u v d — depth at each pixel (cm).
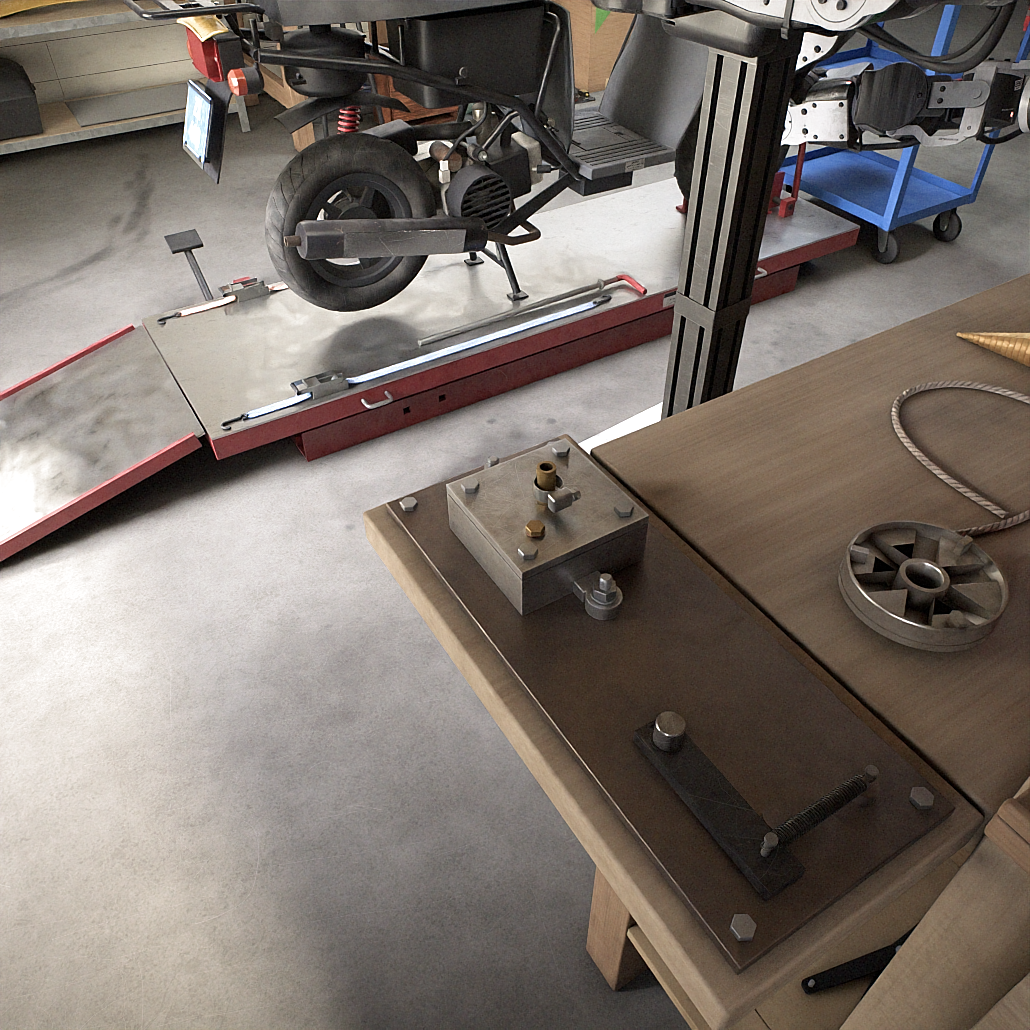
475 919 126.8
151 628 167.9
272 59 165.4
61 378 212.3
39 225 303.6
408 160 200.3
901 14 55.5
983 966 44.9
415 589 53.9
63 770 145.1
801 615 51.8
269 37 172.3
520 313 223.5
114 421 196.1
